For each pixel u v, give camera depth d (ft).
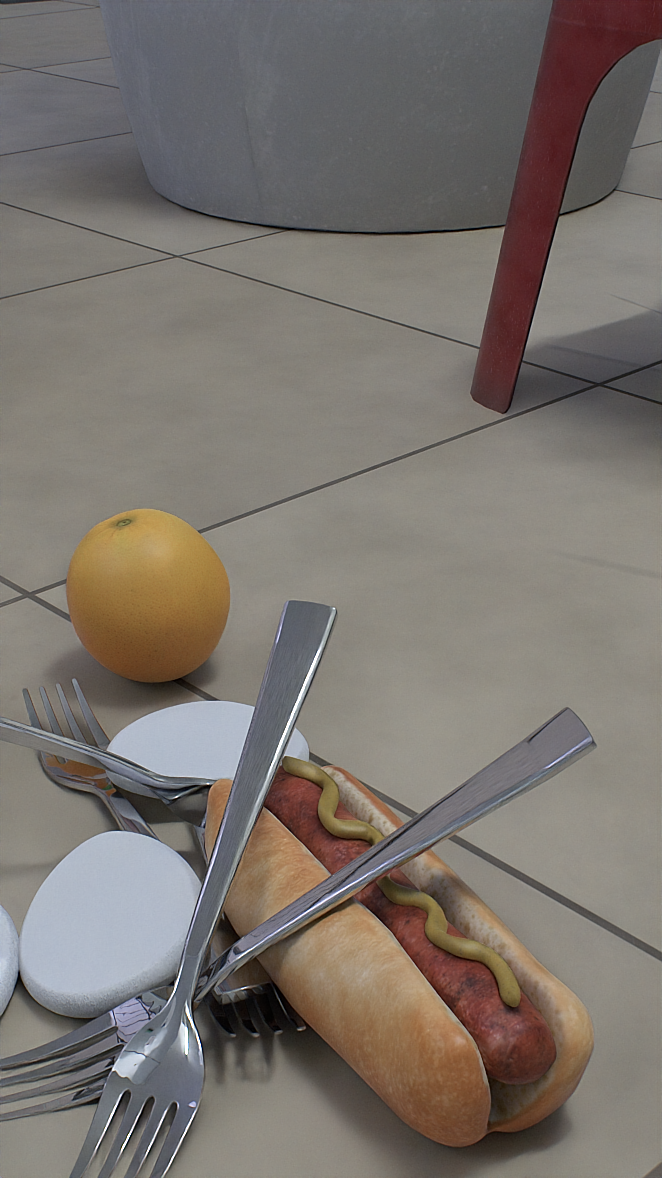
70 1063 1.550
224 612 2.155
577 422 3.061
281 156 4.189
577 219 4.405
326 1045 1.583
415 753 2.047
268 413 3.116
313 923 1.535
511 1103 1.453
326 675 2.223
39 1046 1.569
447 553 2.561
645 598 2.418
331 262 4.048
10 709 2.150
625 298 3.759
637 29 2.706
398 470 2.861
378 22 3.937
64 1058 1.556
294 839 1.624
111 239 4.260
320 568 2.517
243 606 2.406
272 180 4.245
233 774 1.915
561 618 2.364
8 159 5.129
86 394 3.218
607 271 3.957
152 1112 1.478
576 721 1.536
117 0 4.311
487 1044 1.403
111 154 5.181
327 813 1.647
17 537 2.627
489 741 2.070
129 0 4.250
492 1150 1.462
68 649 2.294
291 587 2.460
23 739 1.750
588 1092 1.525
